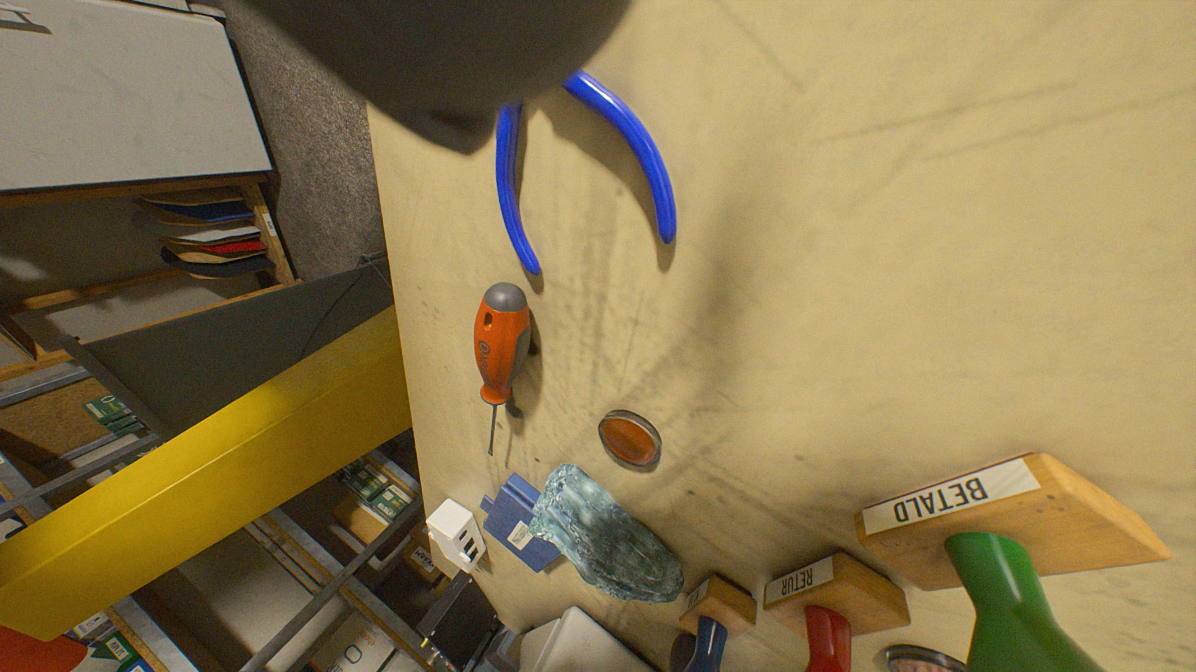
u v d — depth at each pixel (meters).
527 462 0.243
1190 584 0.092
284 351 0.951
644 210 0.111
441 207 0.154
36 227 1.431
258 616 1.376
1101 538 0.082
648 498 0.194
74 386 1.420
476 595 0.538
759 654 0.225
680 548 0.205
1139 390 0.078
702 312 0.120
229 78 1.268
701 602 0.194
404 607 1.531
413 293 0.201
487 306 0.138
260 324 0.934
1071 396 0.084
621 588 0.186
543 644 0.342
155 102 1.153
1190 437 0.078
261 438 0.488
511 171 0.122
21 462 1.369
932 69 0.069
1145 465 0.084
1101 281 0.072
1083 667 0.068
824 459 0.127
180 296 1.948
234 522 0.484
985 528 0.094
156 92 1.144
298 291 1.024
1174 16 0.055
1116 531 0.080
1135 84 0.059
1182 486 0.083
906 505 0.111
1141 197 0.065
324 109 1.229
